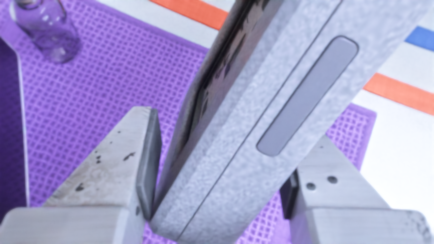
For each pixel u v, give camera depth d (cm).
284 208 10.6
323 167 9.8
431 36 42.3
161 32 38.1
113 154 10.1
